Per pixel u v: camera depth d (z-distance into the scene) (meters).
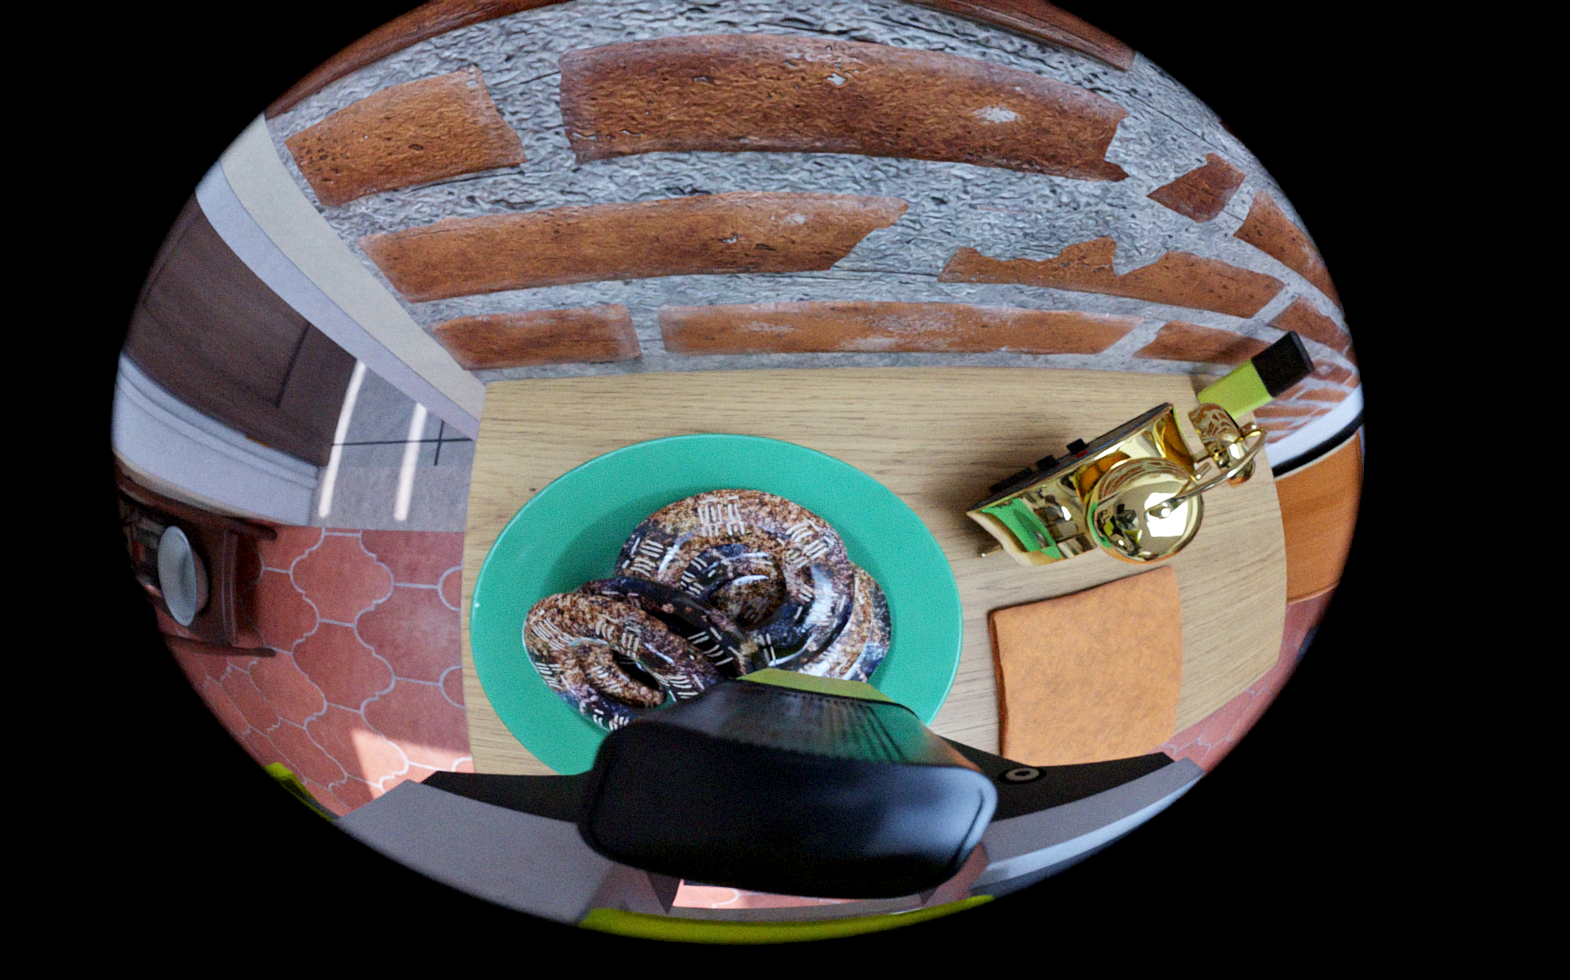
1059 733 0.203
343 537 1.036
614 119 0.122
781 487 0.248
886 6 0.078
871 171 0.151
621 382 0.302
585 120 0.121
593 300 0.226
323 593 0.969
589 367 0.293
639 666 0.210
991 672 0.230
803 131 0.131
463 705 0.883
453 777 0.056
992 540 0.262
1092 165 0.132
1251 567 0.246
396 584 0.998
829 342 0.275
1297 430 0.535
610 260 0.195
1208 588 0.243
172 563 0.739
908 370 0.308
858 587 0.205
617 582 0.177
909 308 0.238
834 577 0.196
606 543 0.250
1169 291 0.208
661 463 0.248
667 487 0.248
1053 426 0.293
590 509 0.240
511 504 0.268
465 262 0.185
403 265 0.180
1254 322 0.226
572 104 0.114
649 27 0.088
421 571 1.013
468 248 0.177
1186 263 0.181
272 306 0.882
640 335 0.261
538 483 0.273
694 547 0.203
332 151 0.107
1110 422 0.296
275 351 0.915
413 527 1.056
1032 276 0.208
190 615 0.680
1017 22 0.071
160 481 0.571
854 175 0.153
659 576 0.196
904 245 0.191
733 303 0.234
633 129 0.127
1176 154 0.111
